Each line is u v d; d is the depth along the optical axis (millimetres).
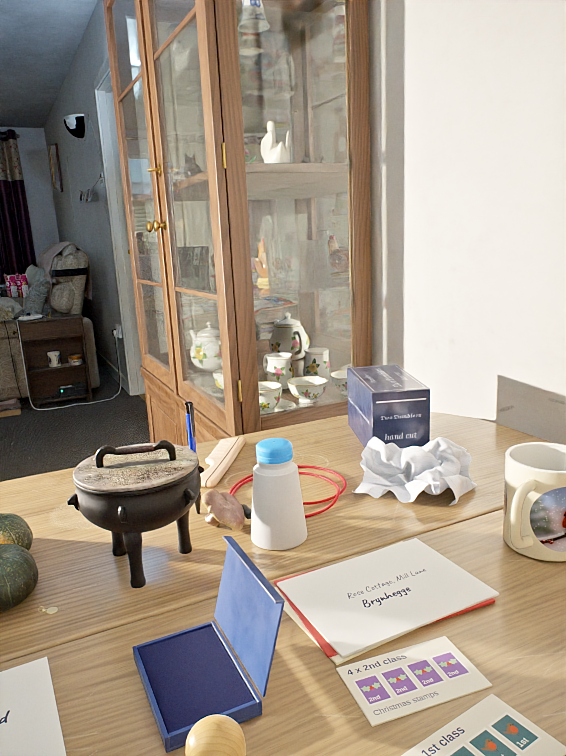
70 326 3990
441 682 429
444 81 1025
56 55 4311
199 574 585
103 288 4716
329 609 510
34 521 718
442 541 623
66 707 425
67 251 4241
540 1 835
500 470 796
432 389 1178
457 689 422
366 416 871
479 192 990
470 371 1073
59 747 389
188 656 455
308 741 387
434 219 1100
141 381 4246
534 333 930
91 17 3600
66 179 5783
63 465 2969
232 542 474
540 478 556
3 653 485
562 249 862
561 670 437
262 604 421
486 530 641
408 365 1238
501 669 441
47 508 752
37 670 461
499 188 950
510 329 973
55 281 4728
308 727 398
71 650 485
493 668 442
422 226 1133
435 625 493
